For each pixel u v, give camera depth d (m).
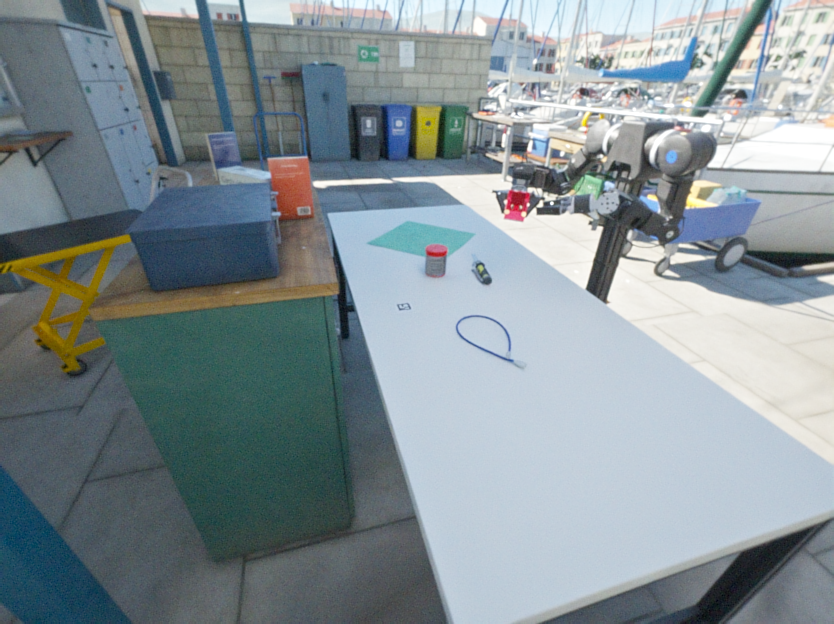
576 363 0.937
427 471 0.670
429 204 4.729
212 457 0.982
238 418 0.941
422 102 7.340
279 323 0.839
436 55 7.001
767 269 3.186
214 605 1.117
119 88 3.516
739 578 0.849
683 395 0.847
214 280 0.793
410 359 0.938
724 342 2.311
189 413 0.895
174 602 1.123
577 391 0.851
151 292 0.770
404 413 0.786
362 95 7.011
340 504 1.224
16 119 2.856
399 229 1.738
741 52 4.306
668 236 1.137
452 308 1.151
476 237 1.673
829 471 0.689
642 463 0.692
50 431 1.645
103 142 3.114
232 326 0.813
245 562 1.214
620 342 1.016
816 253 5.184
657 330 2.410
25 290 2.686
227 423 0.940
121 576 1.179
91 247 1.801
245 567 1.202
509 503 0.622
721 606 0.887
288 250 0.969
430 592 1.152
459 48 7.043
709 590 0.911
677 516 0.609
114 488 1.424
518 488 0.645
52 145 3.042
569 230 4.013
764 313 2.618
